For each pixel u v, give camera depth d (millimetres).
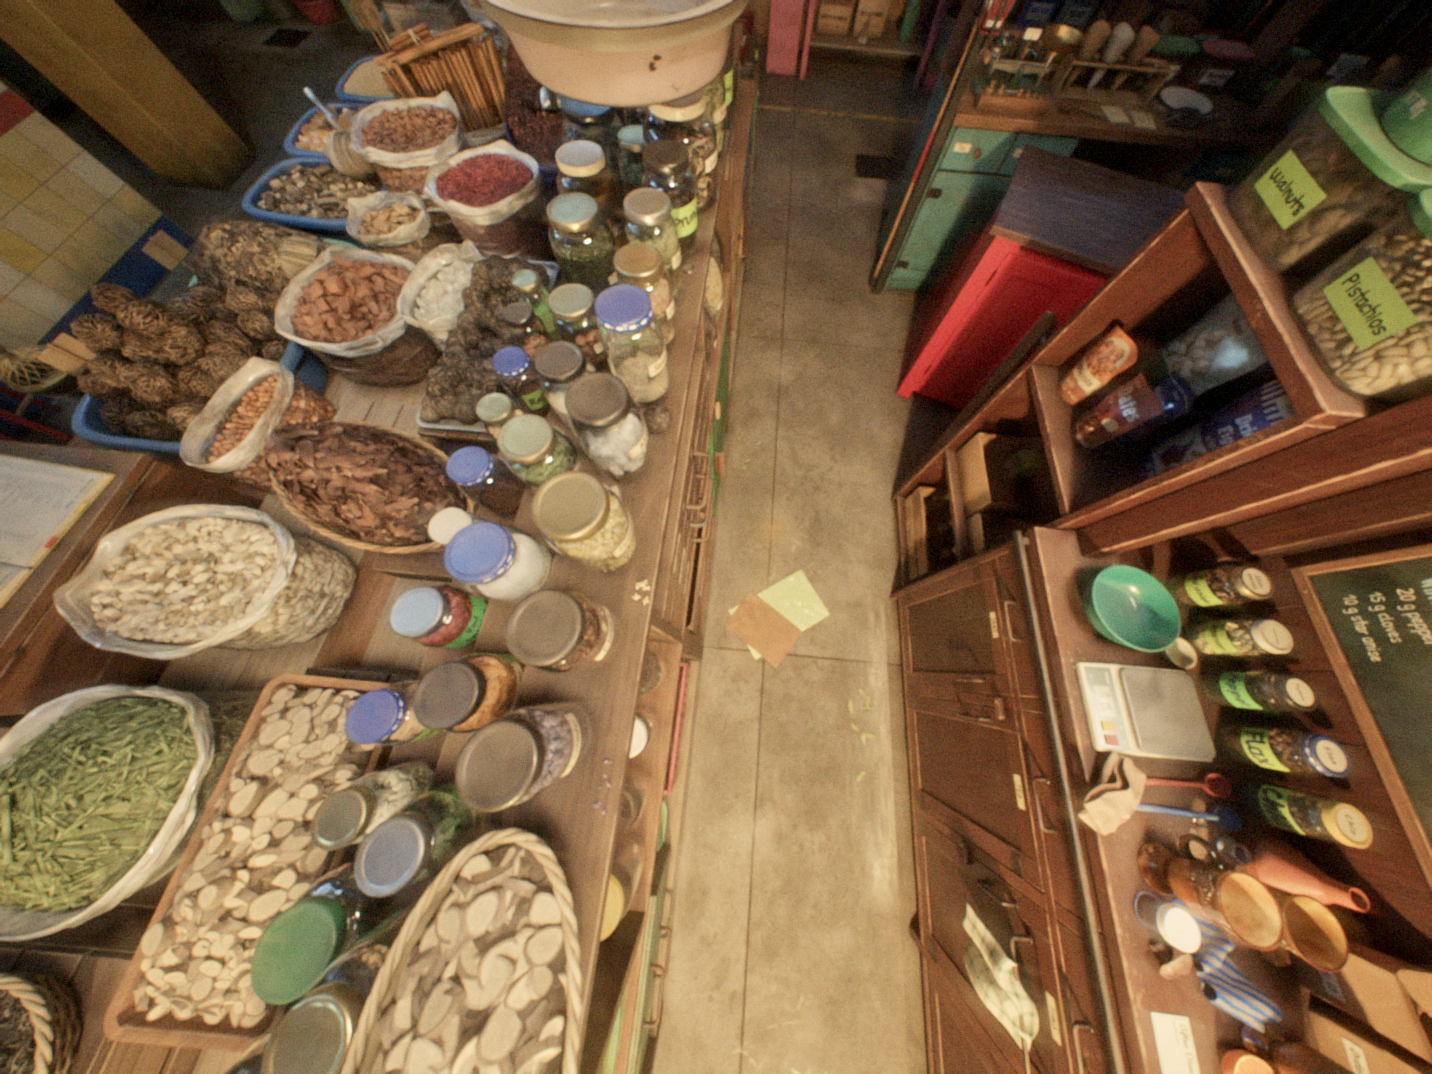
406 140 1111
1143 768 739
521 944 282
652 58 428
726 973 1280
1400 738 604
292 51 3243
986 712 1051
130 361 891
